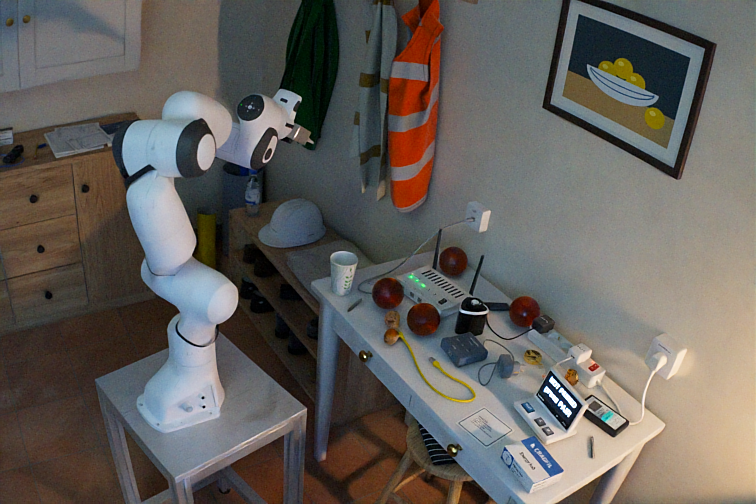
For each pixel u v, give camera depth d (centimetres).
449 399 161.3
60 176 244.1
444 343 176.0
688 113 139.4
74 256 264.8
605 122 160.5
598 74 158.6
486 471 144.5
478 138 203.3
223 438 148.4
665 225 153.1
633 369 169.9
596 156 166.9
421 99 205.2
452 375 169.4
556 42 166.4
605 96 158.5
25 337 264.4
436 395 162.2
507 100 189.3
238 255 298.3
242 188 319.0
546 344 180.3
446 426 154.2
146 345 274.8
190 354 145.4
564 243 182.9
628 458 163.0
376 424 254.7
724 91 130.9
